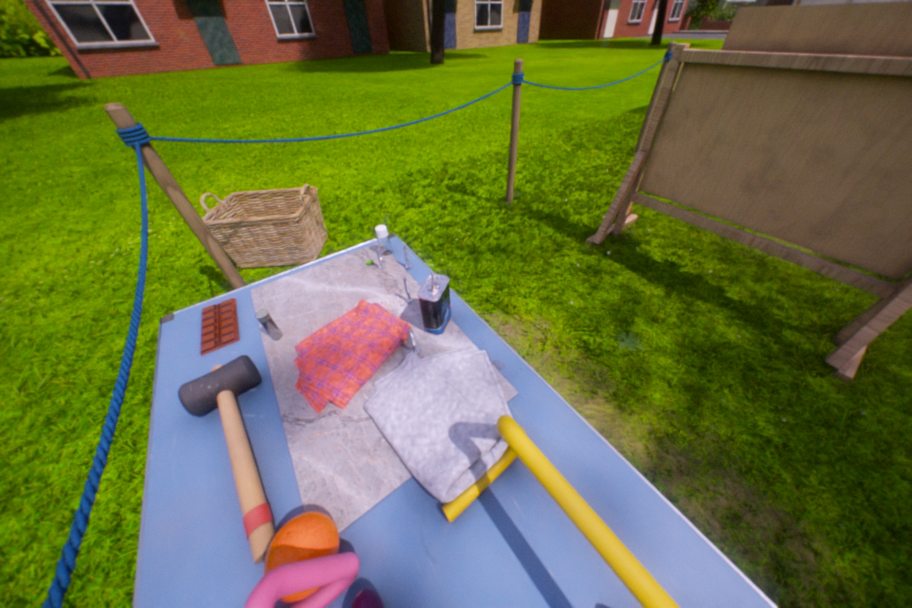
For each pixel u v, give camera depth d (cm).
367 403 50.7
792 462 98.4
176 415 51.7
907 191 104.0
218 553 38.0
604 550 24.8
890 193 107.0
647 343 135.6
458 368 54.6
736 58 121.4
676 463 99.0
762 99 123.1
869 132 105.4
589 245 193.1
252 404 52.9
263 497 40.6
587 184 266.2
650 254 186.0
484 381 52.7
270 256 181.4
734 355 129.7
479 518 40.0
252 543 36.6
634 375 123.7
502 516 40.1
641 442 104.2
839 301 152.2
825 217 122.0
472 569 36.3
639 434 106.2
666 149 158.3
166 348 62.7
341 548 38.0
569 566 36.3
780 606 74.7
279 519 40.4
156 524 40.3
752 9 115.8
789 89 116.2
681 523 39.1
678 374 123.5
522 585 35.2
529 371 56.5
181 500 42.3
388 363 58.4
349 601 34.5
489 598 34.4
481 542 38.1
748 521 87.3
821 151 115.9
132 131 102.5
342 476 43.9
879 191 108.7
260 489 41.2
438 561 36.9
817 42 106.7
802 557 81.3
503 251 192.2
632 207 232.2
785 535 84.8
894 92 98.5
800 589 76.8
